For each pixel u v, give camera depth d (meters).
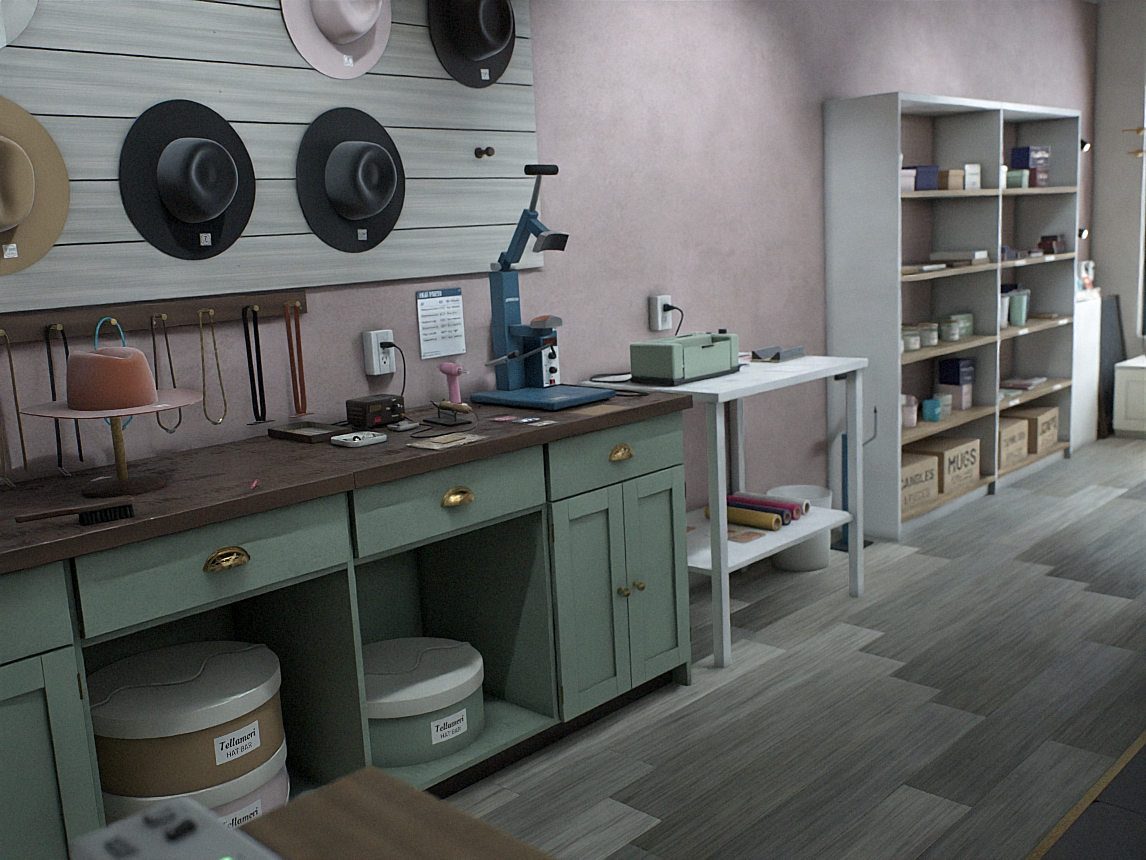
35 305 2.479
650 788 2.824
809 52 4.633
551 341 3.344
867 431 4.849
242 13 2.776
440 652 3.049
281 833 0.983
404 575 3.304
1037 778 2.772
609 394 3.214
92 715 2.320
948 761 2.881
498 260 3.278
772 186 4.523
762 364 3.997
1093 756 2.867
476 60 3.322
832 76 4.774
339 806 1.025
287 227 2.917
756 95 4.391
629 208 3.908
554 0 3.565
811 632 3.827
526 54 3.470
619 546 3.114
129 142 2.589
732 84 4.274
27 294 2.465
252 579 2.287
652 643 3.271
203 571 2.204
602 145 3.782
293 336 2.982
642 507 3.185
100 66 2.537
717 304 4.324
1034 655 3.530
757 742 3.042
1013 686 3.310
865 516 4.925
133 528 2.068
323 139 2.964
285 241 2.917
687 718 3.213
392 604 3.281
